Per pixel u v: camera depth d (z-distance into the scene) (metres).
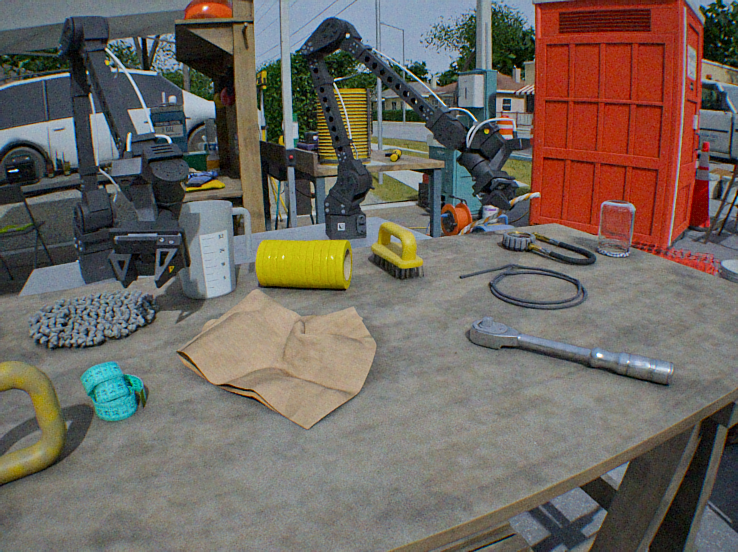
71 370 0.556
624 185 3.533
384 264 0.953
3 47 3.444
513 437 0.439
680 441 0.614
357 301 0.773
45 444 0.374
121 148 0.707
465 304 0.752
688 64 3.224
